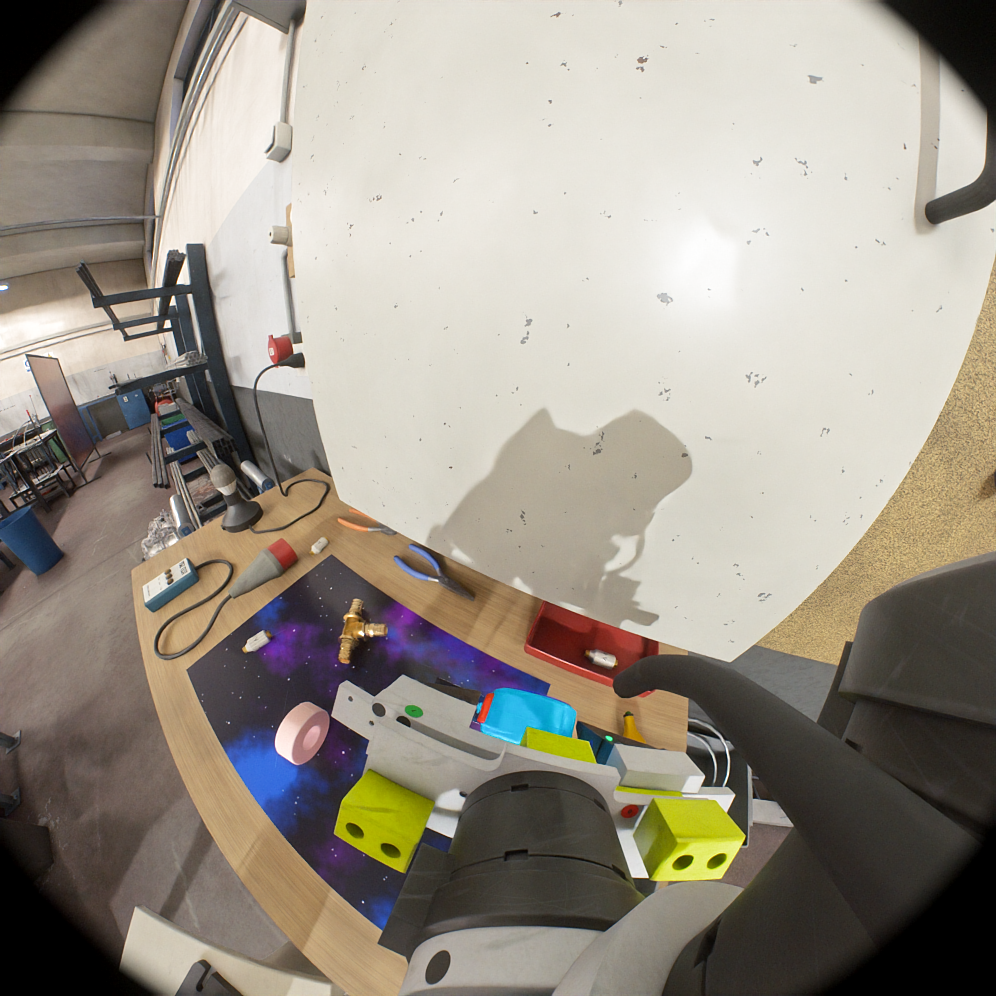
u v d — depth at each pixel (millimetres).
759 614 145
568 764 63
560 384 154
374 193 139
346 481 343
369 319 198
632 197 87
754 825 297
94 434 2742
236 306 680
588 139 78
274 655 286
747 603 148
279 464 1037
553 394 159
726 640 170
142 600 277
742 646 163
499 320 152
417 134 104
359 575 443
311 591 397
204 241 643
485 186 112
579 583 221
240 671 250
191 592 331
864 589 185
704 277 91
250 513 514
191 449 930
